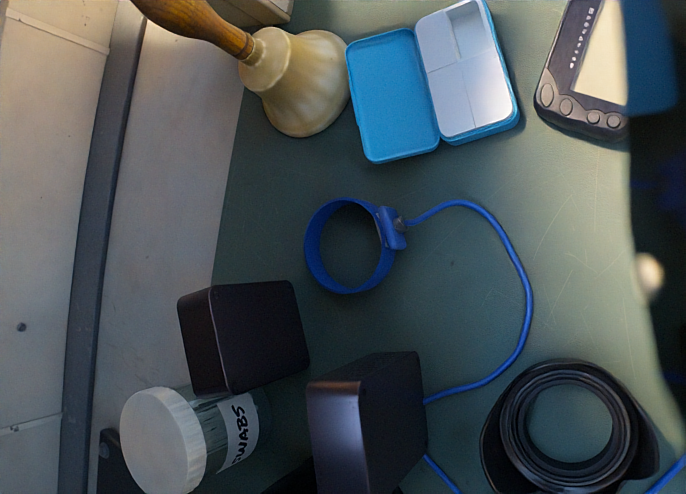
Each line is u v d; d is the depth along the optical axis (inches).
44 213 17.16
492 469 8.47
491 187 10.24
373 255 11.66
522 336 9.63
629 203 2.32
